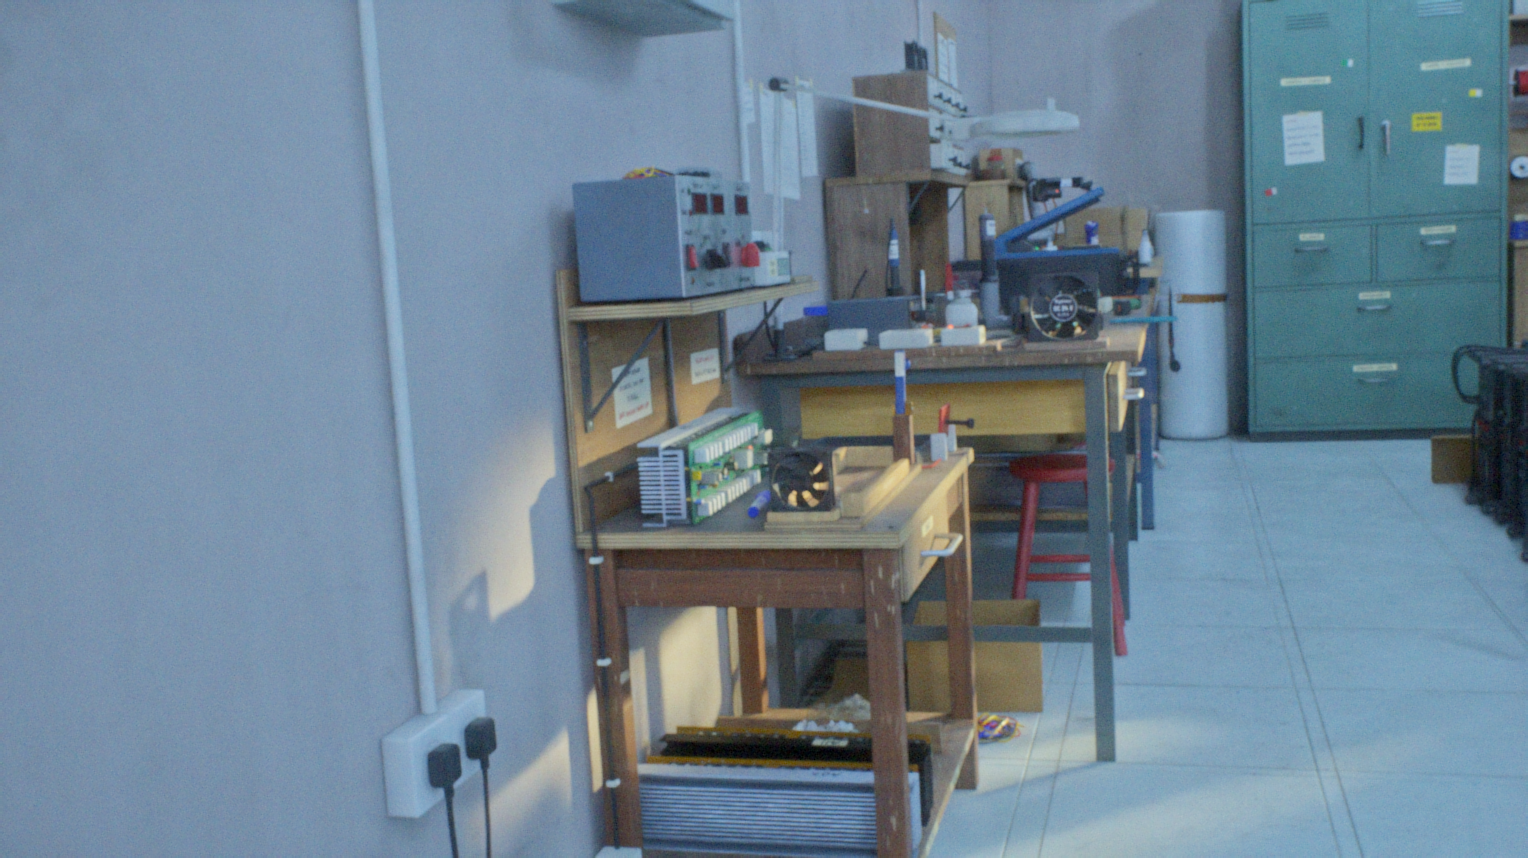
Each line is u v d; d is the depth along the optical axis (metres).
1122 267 4.230
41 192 1.130
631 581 2.088
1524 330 6.315
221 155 1.345
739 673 2.884
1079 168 7.168
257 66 1.402
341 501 1.526
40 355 1.125
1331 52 6.351
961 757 2.521
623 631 2.115
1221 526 4.919
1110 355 2.696
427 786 1.608
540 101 2.031
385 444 1.613
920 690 3.176
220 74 1.347
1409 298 6.406
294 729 1.436
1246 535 4.758
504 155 1.917
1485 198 6.274
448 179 1.767
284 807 1.417
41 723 1.118
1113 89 7.076
